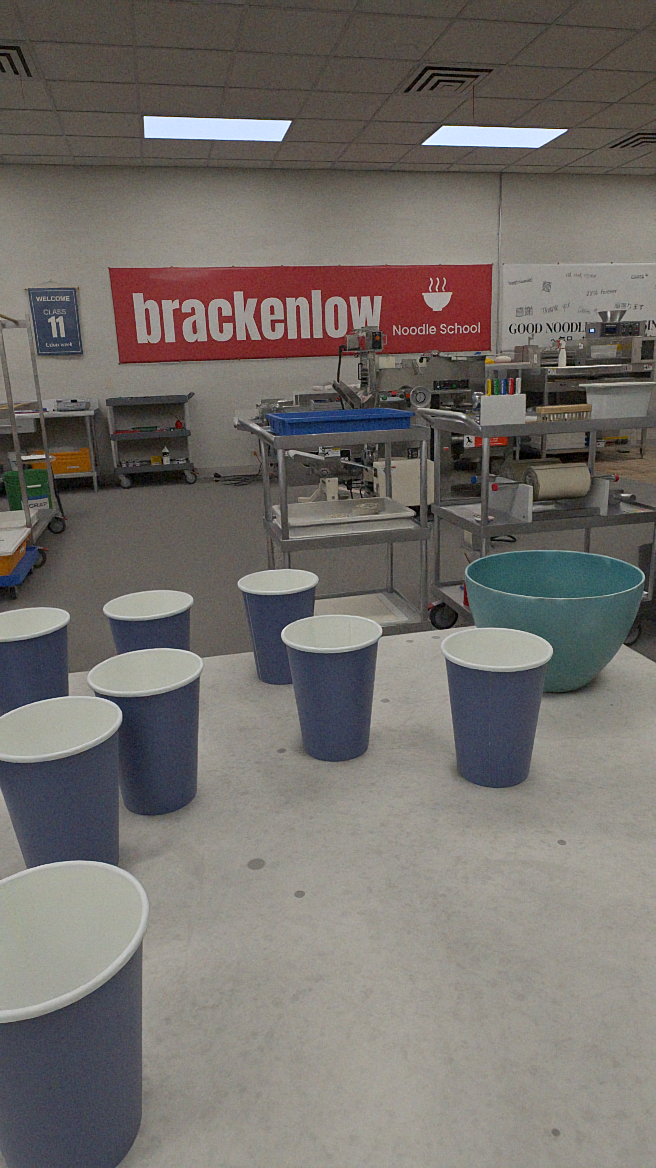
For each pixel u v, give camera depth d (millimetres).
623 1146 328
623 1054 372
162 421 7704
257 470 8056
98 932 360
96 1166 318
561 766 637
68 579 4117
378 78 5132
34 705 530
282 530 2441
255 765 657
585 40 4648
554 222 8081
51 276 7127
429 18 4255
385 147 6758
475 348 8237
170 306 7422
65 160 6775
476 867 513
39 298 7131
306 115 5824
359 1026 393
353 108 5707
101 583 4011
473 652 648
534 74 5169
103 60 4666
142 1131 343
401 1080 363
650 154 7340
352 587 3760
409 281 7885
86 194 7014
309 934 459
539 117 6090
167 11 4069
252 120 5865
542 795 595
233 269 7464
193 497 6678
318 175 7425
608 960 430
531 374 7772
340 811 584
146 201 7142
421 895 488
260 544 4769
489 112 5920
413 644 928
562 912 469
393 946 446
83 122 5785
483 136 6514
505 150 7004
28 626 753
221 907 485
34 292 7108
